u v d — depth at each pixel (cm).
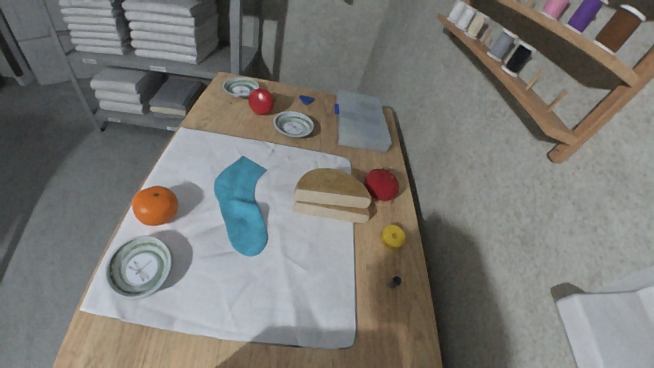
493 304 32.5
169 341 27.7
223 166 46.9
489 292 33.7
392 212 50.4
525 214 30.2
